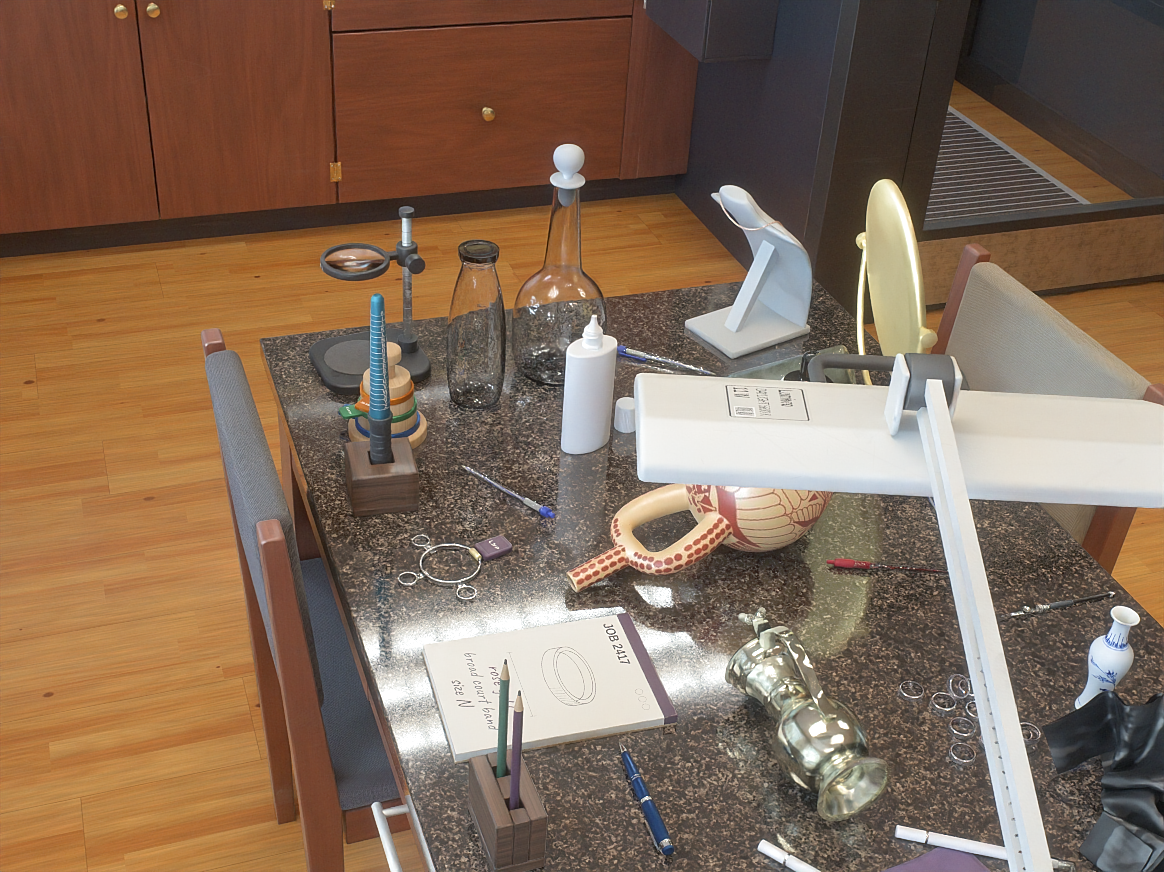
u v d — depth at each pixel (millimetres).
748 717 1354
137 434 2978
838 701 1269
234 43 3406
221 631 2503
